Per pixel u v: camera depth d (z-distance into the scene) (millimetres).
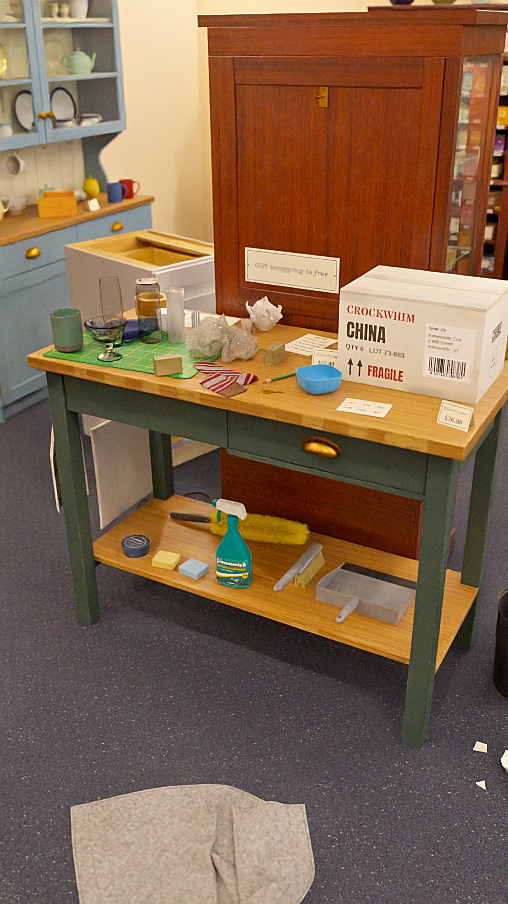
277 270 2444
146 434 2862
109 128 4442
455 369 1935
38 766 2155
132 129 5114
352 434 1873
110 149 4976
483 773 2120
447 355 1930
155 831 1971
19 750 2204
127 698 2374
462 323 1883
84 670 2480
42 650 2562
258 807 2016
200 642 2589
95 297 3500
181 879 1852
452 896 1818
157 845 1937
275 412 1951
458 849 1923
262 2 5192
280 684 2419
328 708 2331
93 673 2468
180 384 2076
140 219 4630
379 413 1902
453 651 2539
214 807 2003
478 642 2574
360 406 1939
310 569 2486
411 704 2145
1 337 3895
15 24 3742
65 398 2324
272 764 2155
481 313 1853
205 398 2035
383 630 2271
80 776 2125
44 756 2185
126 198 4594
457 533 3131
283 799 2056
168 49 5256
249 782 2104
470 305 1866
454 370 1937
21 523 3226
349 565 2542
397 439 1823
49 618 2701
